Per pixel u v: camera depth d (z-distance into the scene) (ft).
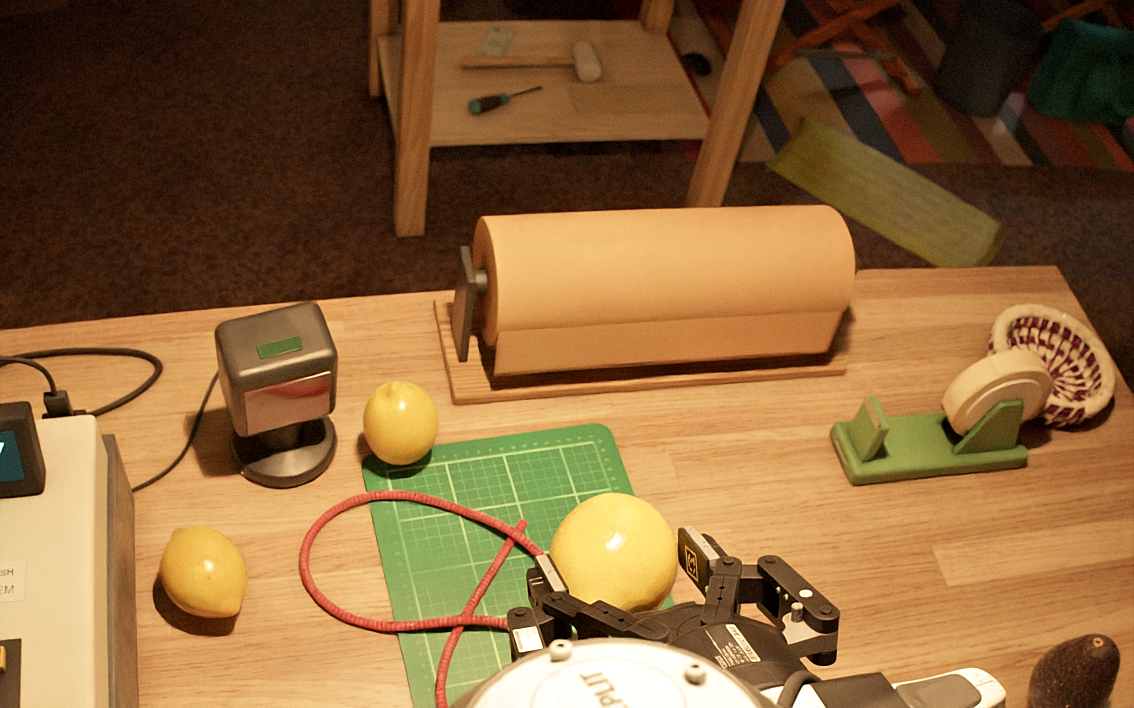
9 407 2.242
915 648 2.892
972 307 3.666
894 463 3.155
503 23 8.511
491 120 7.773
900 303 3.632
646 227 2.993
